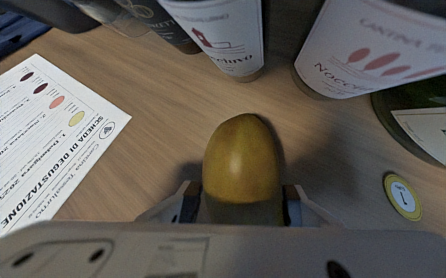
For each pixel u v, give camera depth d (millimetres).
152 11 120
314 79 107
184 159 122
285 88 155
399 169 106
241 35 75
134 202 107
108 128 144
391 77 60
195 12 55
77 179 119
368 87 76
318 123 130
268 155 83
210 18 58
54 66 208
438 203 94
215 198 70
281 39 203
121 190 113
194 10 54
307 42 95
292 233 51
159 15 125
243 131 89
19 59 227
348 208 96
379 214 93
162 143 131
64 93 176
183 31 153
